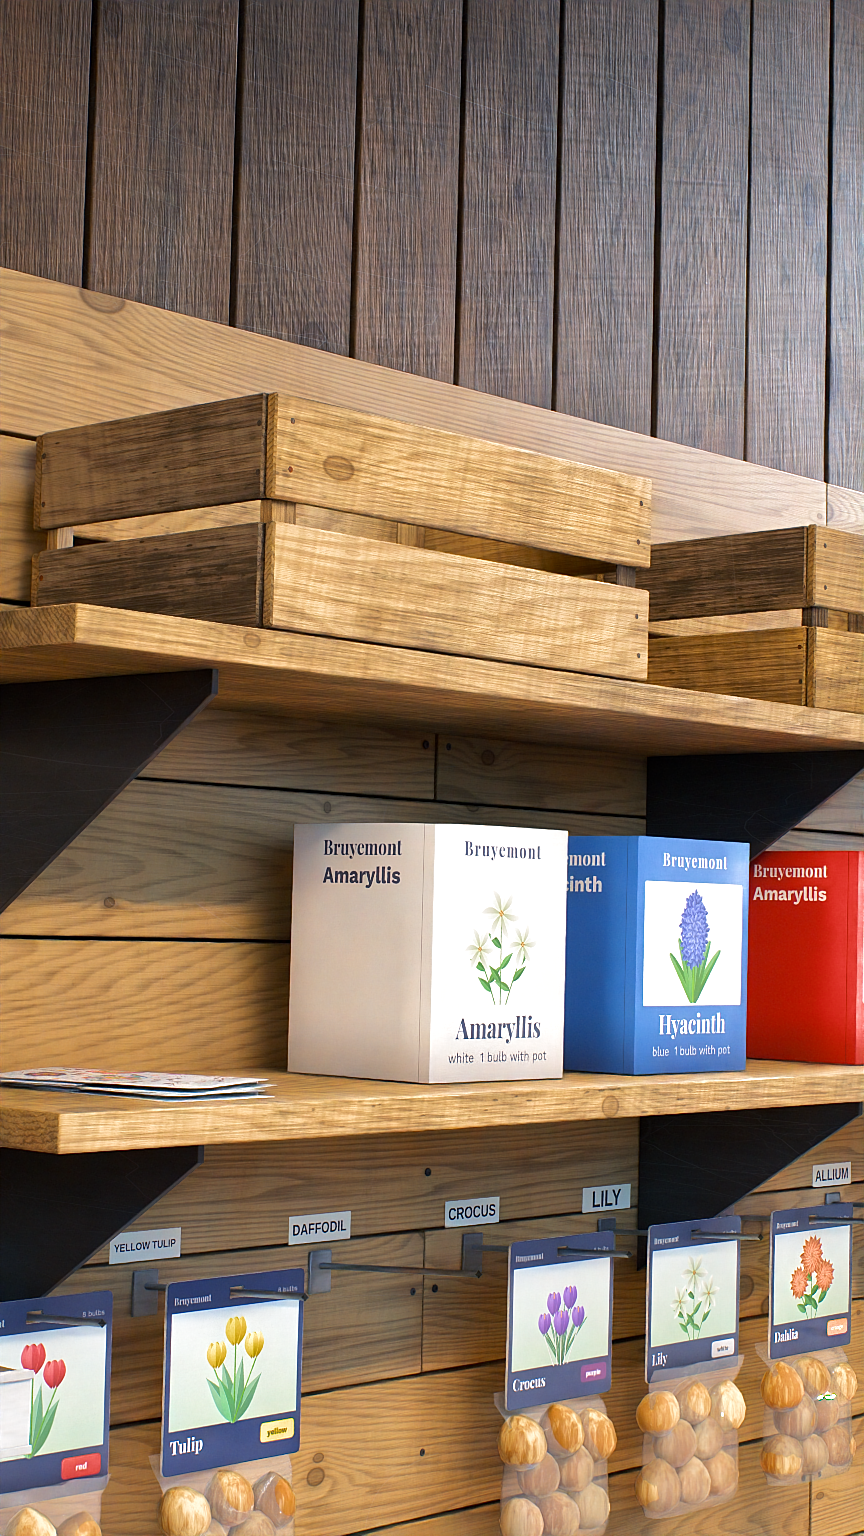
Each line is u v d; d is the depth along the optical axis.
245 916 1.960
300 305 2.053
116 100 1.912
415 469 1.722
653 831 2.334
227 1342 1.798
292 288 2.047
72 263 1.876
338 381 2.051
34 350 1.818
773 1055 2.262
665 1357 2.179
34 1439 1.667
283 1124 1.599
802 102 2.608
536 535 1.815
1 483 1.793
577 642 1.847
